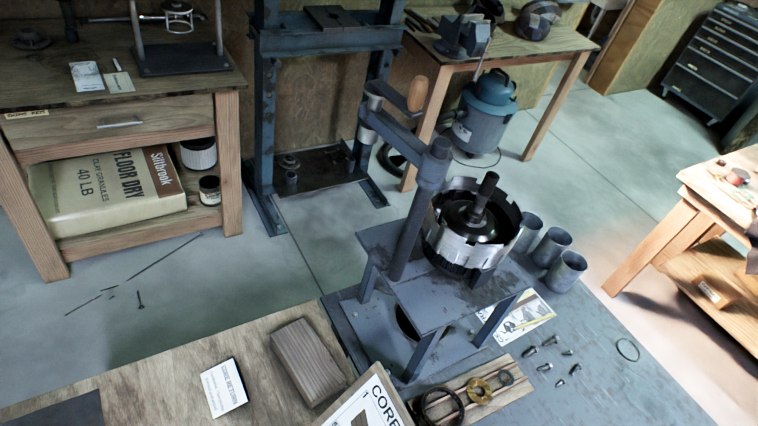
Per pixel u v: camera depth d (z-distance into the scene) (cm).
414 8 252.4
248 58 226.3
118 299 191.7
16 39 156.5
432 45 222.1
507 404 101.2
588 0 310.3
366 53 260.5
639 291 258.1
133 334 182.5
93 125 153.0
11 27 163.9
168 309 193.0
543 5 273.3
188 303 196.8
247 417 89.2
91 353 174.0
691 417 109.2
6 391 159.3
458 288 88.0
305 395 91.8
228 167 195.1
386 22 218.7
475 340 110.0
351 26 192.7
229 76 170.0
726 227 189.2
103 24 178.0
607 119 403.3
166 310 192.5
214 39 187.3
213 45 181.4
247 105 245.0
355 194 267.5
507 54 233.0
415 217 73.5
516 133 354.3
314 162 261.1
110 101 147.7
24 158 153.4
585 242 278.8
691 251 261.3
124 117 156.5
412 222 74.4
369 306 112.4
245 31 215.9
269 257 222.8
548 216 289.4
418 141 69.4
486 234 83.6
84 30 172.2
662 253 269.0
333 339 104.7
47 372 166.2
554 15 273.0
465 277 87.5
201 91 161.2
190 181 226.3
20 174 153.3
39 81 145.7
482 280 87.3
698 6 409.0
